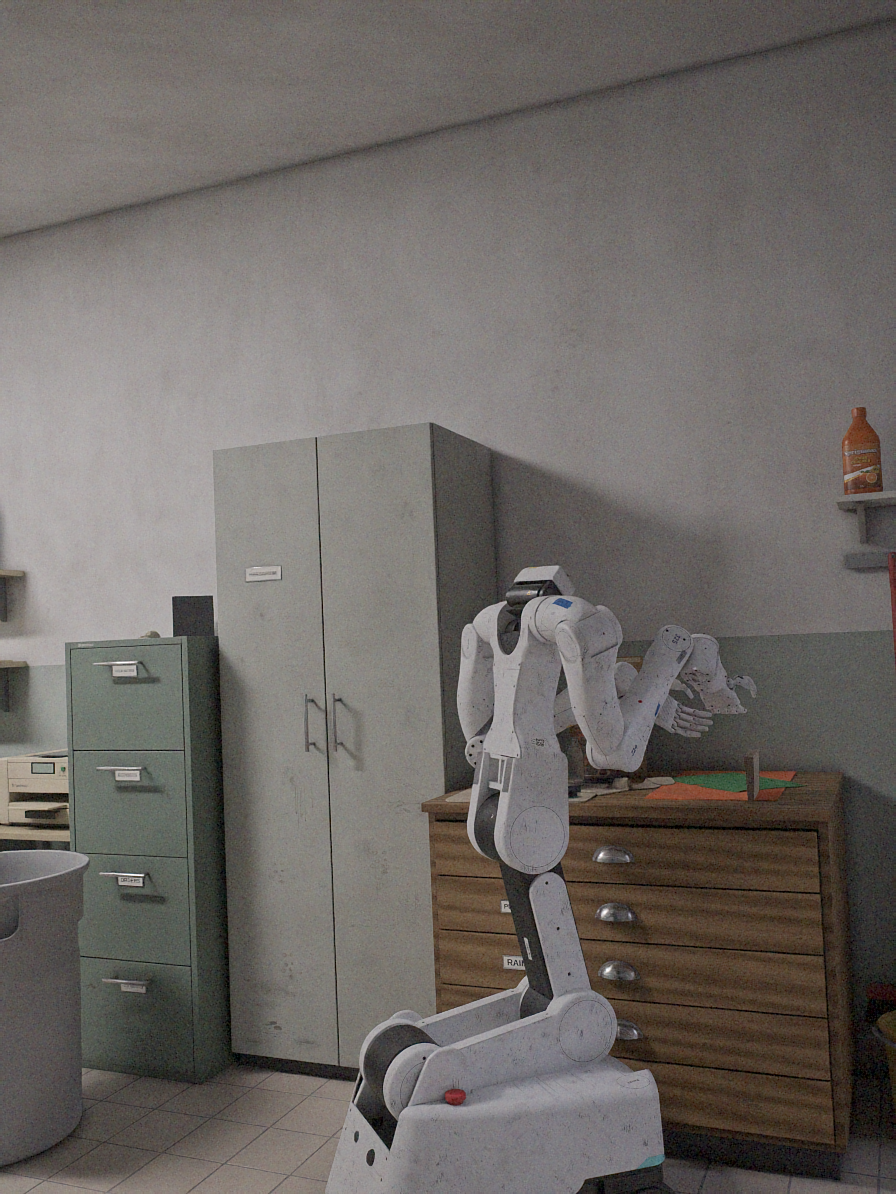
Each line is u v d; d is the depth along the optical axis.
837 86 3.112
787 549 3.133
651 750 3.273
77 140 3.567
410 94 3.361
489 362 3.513
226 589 3.289
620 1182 2.035
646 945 2.561
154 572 4.018
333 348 3.743
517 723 2.247
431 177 3.612
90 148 3.626
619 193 3.357
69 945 2.860
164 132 3.538
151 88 3.262
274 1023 3.182
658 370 3.294
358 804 3.093
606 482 3.349
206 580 3.925
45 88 3.237
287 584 3.204
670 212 3.293
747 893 2.473
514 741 2.232
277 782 3.200
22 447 4.287
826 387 3.102
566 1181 2.002
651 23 3.029
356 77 3.248
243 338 3.890
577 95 3.410
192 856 3.163
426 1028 2.261
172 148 3.651
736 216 3.215
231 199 3.926
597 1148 2.029
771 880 2.453
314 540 3.172
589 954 2.615
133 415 4.075
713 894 2.503
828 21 3.056
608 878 2.601
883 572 3.030
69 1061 2.828
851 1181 2.427
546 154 3.455
